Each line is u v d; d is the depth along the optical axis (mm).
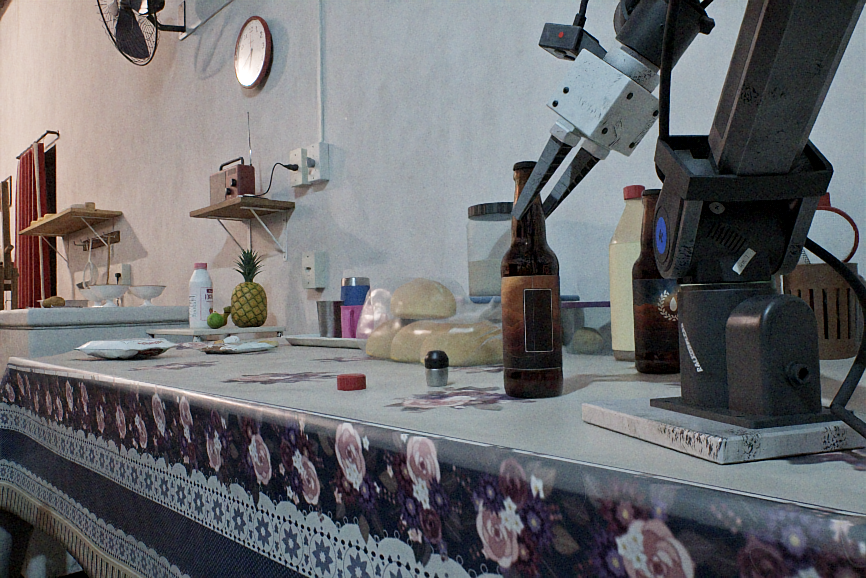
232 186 2189
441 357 739
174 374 967
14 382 1258
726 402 420
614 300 998
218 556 612
